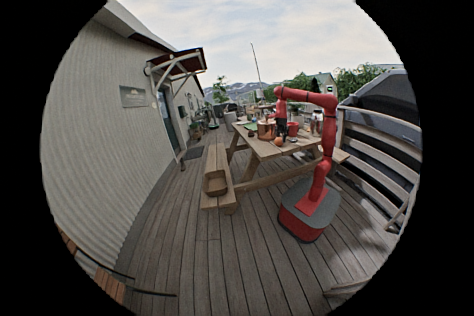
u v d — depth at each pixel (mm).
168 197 1420
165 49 2138
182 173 2036
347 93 1736
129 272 295
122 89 906
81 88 276
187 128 3958
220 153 1473
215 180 939
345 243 359
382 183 352
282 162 1751
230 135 3875
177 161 2524
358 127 651
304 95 479
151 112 1703
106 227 403
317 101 431
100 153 599
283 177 905
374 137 463
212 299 273
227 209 1020
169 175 2007
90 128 477
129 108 1097
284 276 372
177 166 2363
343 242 377
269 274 423
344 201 712
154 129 1764
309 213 565
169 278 395
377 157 440
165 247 690
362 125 593
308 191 743
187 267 527
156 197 1391
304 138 694
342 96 2069
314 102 449
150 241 723
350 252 259
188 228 927
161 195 1470
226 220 989
